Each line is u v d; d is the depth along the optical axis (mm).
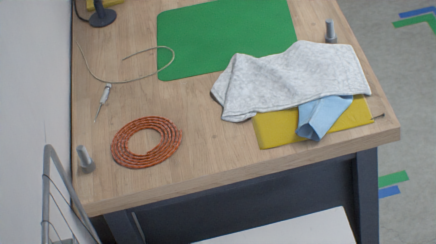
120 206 1455
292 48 1628
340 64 1564
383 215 2369
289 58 1616
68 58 1818
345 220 1454
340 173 1632
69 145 1592
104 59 1782
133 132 1556
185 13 1857
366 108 1478
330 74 1545
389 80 2844
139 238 1625
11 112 1200
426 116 2660
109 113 1626
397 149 2570
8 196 1074
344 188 1670
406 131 2625
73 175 1501
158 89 1654
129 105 1632
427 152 2530
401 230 2309
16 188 1125
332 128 1453
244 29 1757
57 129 1513
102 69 1753
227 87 1595
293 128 1475
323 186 1653
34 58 1454
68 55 1827
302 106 1494
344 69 1551
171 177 1444
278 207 1678
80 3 2003
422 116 2664
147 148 1518
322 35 1685
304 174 1614
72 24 1987
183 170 1452
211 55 1706
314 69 1575
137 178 1460
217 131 1515
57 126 1520
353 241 1412
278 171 1457
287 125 1485
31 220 1163
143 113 1603
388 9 3187
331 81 1521
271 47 1685
